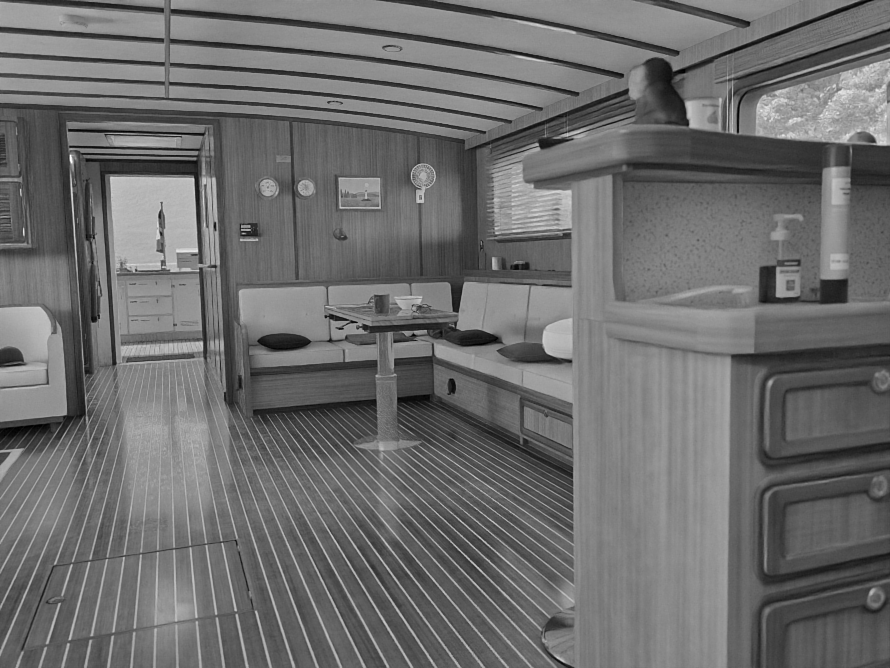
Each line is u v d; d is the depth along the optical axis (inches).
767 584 40.40
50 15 125.84
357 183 224.93
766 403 39.02
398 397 211.59
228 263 214.35
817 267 59.07
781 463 39.75
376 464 148.67
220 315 222.59
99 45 143.65
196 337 404.89
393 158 228.30
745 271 56.72
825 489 40.71
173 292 396.98
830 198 51.58
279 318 215.62
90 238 278.50
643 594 46.75
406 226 231.35
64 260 200.06
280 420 191.70
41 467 151.99
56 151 197.43
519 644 78.62
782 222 55.22
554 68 154.33
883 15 99.99
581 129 173.80
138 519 119.74
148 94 186.11
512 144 209.84
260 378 196.25
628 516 47.85
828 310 39.47
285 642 80.11
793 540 40.45
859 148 54.64
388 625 83.32
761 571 39.88
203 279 313.52
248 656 77.44
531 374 156.40
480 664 74.93
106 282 301.06
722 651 40.12
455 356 197.28
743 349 37.90
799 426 39.97
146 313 393.24
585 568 53.31
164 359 317.35
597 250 49.62
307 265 222.00
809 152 52.47
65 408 182.77
